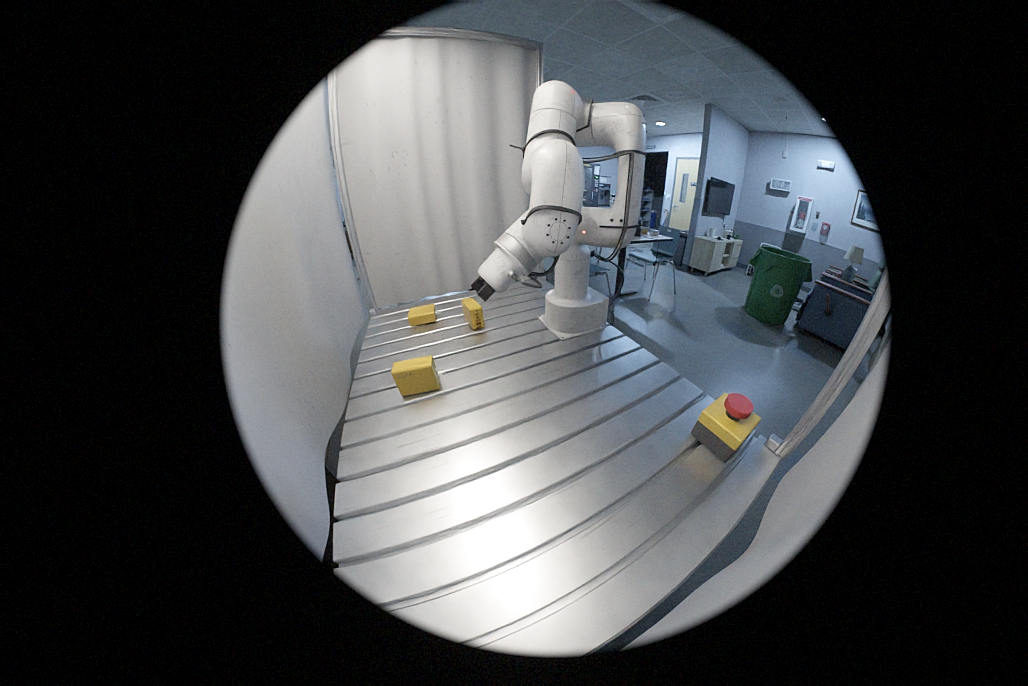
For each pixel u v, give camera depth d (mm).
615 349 532
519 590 172
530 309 702
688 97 2645
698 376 1649
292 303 262
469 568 186
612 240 454
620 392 419
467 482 283
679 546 202
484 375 452
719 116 2828
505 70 555
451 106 547
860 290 1853
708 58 1595
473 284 400
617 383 456
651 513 239
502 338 564
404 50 409
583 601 164
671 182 5220
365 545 185
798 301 2736
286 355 239
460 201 688
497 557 199
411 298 734
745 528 751
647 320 2380
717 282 3505
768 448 295
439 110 533
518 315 664
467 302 593
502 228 797
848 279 2061
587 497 262
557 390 423
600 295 601
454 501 249
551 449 321
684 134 4503
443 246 724
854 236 2464
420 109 514
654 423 357
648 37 1476
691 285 3320
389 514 222
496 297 767
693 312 2557
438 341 547
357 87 407
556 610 162
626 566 192
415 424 344
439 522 225
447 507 242
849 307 1639
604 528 228
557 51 1865
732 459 290
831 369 1610
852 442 125
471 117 580
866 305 1493
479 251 783
